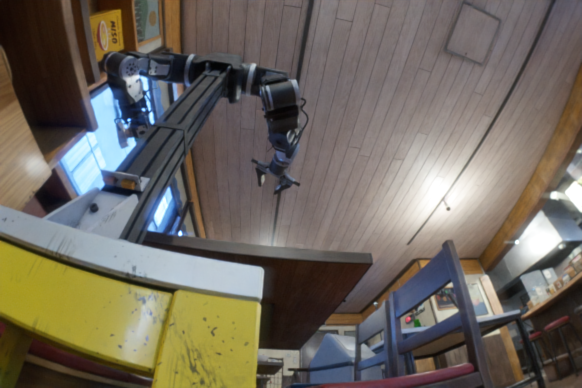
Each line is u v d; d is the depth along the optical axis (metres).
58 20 0.297
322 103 2.129
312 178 2.760
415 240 3.647
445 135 2.325
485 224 3.435
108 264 0.081
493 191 2.905
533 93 1.886
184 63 0.641
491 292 3.575
